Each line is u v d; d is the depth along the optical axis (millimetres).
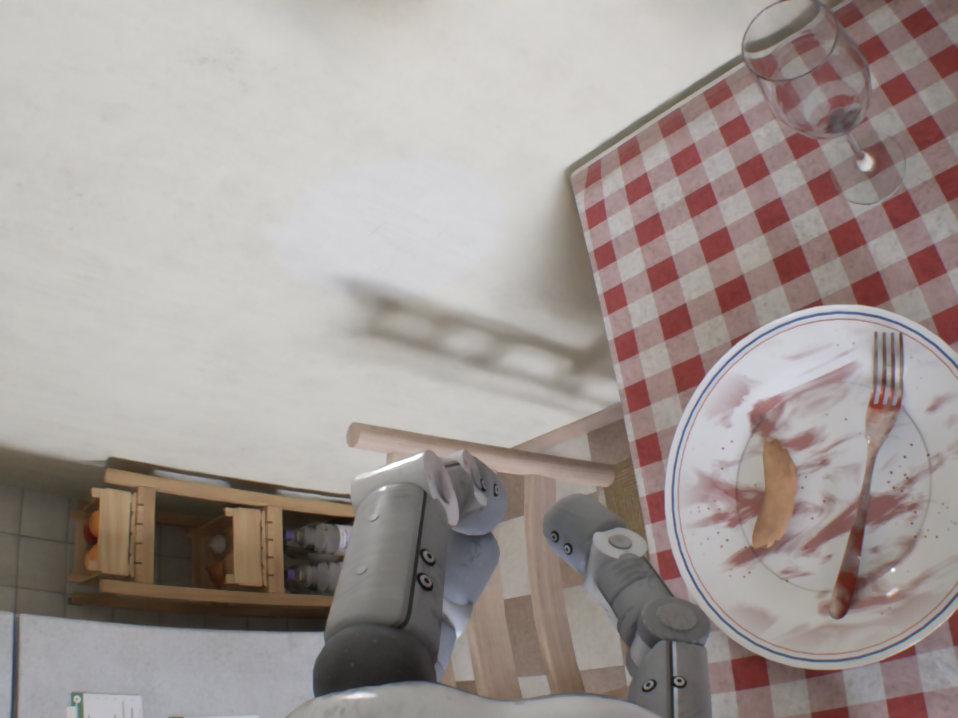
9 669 930
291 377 1120
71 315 852
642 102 627
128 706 1061
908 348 390
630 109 635
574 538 186
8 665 932
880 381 410
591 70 584
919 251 410
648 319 582
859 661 358
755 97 542
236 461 1501
